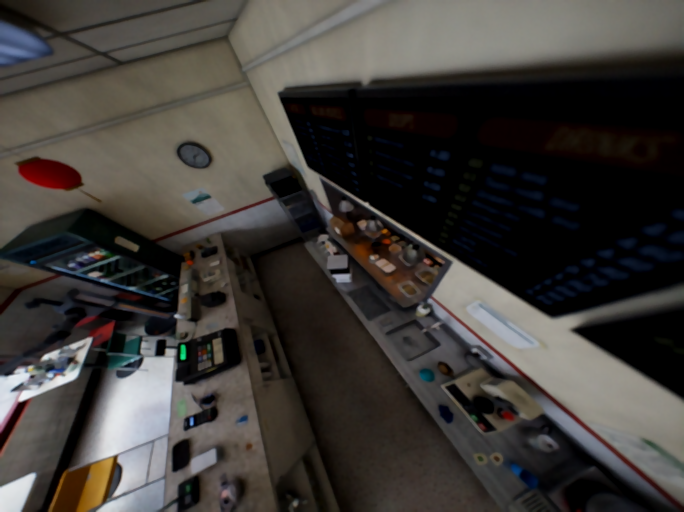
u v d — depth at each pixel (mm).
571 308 501
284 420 1535
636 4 247
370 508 1494
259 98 1941
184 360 1472
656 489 715
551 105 318
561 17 295
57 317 2764
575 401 790
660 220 297
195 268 2575
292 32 862
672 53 246
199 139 2081
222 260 2577
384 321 1604
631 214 317
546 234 443
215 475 1153
